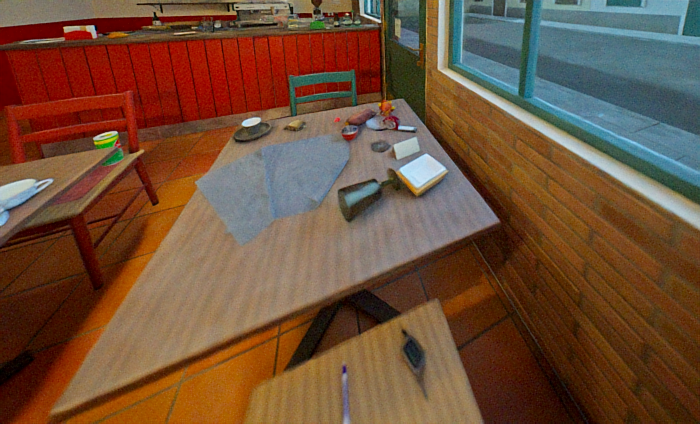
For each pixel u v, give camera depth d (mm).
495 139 870
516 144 777
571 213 613
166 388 666
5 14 2244
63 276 932
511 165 805
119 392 328
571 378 645
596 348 577
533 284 751
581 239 594
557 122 696
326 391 453
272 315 400
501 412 626
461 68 1161
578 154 584
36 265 971
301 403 439
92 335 770
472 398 445
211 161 1584
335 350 505
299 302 417
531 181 727
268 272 463
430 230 546
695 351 413
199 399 647
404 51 1800
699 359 409
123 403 641
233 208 601
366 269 468
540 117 750
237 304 415
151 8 3344
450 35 1235
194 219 573
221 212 591
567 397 650
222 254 495
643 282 477
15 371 684
